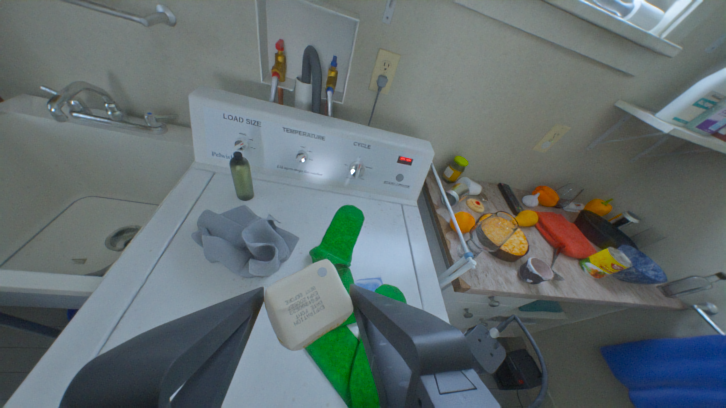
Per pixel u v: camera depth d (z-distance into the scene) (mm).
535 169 977
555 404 1179
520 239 734
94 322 339
